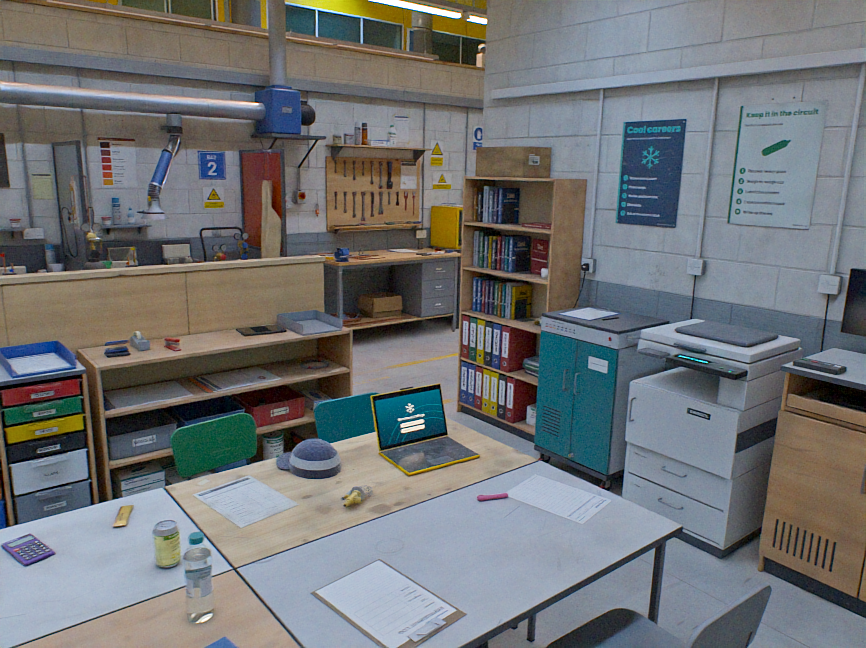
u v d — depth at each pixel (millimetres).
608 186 4189
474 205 4849
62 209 5564
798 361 2911
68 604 1659
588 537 2018
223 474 2379
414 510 2156
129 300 3576
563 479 2398
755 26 3386
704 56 3610
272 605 1672
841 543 2829
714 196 3662
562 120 4406
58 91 5256
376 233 7690
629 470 3566
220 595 1706
